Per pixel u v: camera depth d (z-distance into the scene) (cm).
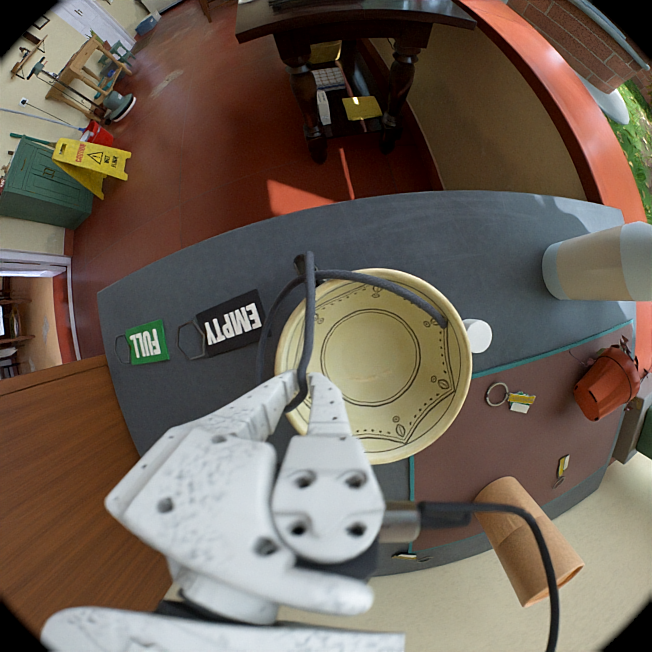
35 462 10.5
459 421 20.2
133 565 16.5
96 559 11.4
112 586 10.3
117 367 24.9
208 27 81.0
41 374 15.2
